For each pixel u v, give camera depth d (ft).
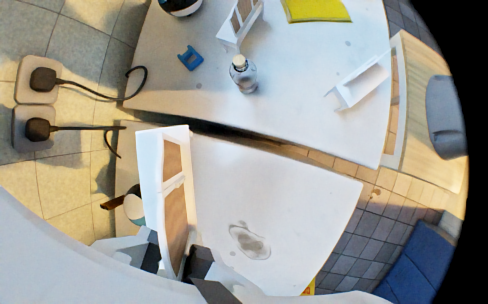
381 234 2.570
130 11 0.999
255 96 0.870
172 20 0.948
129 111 1.512
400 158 0.733
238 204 1.014
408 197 2.151
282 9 0.682
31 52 0.511
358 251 2.875
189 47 0.913
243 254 1.058
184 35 0.943
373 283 2.655
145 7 1.105
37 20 0.430
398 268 1.992
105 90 1.169
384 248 2.526
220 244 1.109
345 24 0.550
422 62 0.406
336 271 3.157
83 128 0.885
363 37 0.523
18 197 0.683
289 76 0.777
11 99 0.514
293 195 0.883
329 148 0.765
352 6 0.478
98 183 1.392
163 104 1.086
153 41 1.032
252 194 0.972
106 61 1.059
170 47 0.994
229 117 0.946
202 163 1.056
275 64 0.791
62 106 0.871
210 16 0.853
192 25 0.908
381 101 0.577
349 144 0.713
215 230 1.103
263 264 1.016
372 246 2.694
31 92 0.550
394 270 2.106
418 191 1.975
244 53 0.839
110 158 1.463
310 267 0.892
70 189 1.109
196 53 0.904
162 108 1.094
